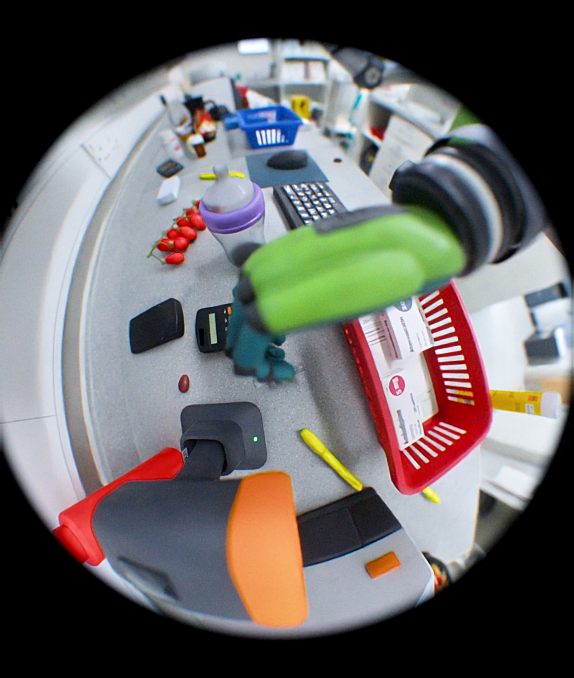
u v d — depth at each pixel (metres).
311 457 0.186
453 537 0.127
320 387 0.203
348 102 1.068
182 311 0.224
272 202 0.263
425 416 0.183
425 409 0.185
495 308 1.121
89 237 0.178
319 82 0.875
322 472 0.182
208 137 0.322
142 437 0.195
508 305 1.118
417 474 0.121
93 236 0.186
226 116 0.376
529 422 0.483
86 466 0.112
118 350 0.218
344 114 1.473
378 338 0.207
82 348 0.162
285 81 0.861
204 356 0.215
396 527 0.095
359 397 0.198
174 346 0.219
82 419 0.134
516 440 0.476
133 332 0.213
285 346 0.214
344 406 0.197
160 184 0.306
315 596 0.056
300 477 0.182
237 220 0.139
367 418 0.192
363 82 0.142
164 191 0.263
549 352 0.662
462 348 0.147
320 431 0.193
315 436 0.184
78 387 0.142
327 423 0.194
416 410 0.168
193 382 0.209
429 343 0.180
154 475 0.129
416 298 0.192
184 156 0.335
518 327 1.059
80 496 0.073
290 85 1.022
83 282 0.172
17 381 0.055
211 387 0.207
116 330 0.221
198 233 0.256
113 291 0.223
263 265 0.063
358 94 0.801
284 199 0.241
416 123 0.508
